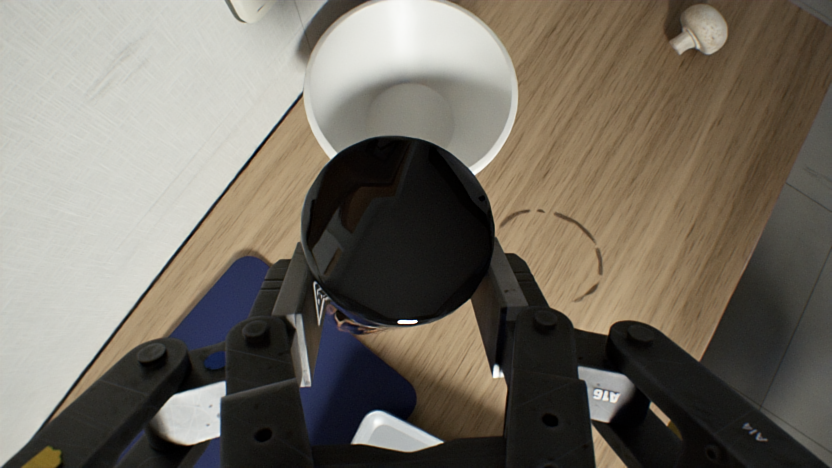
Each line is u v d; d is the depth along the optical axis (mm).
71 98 209
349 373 354
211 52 275
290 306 102
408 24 363
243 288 363
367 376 354
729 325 1185
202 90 288
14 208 215
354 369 355
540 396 72
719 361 1165
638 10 437
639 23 434
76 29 192
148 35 227
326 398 349
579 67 421
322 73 341
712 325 378
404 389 353
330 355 356
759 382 1158
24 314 261
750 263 1222
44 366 305
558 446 64
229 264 370
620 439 93
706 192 402
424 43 375
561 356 87
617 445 94
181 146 302
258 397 71
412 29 366
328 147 320
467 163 331
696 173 405
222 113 321
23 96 188
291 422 67
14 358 274
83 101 215
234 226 376
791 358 1175
